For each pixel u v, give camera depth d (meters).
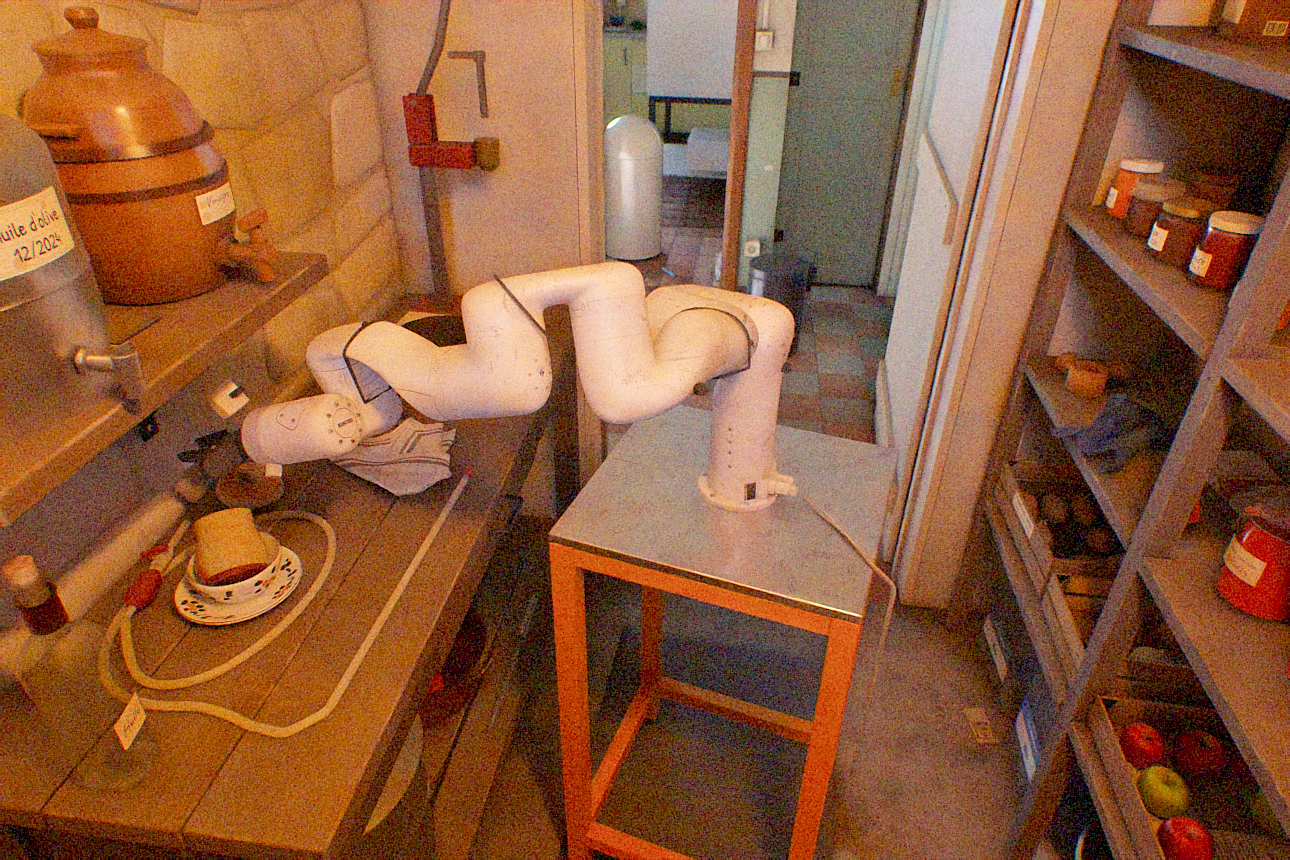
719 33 4.763
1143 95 1.556
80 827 0.809
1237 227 1.175
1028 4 1.584
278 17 1.358
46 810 0.804
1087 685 1.366
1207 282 1.227
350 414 0.965
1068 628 1.486
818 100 3.842
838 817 1.738
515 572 2.007
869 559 1.124
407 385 0.917
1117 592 1.284
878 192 4.031
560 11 1.609
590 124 1.748
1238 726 0.963
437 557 1.130
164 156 0.817
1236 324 1.033
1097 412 1.577
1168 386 1.648
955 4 2.305
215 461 0.990
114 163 0.792
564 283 0.844
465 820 1.453
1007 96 1.672
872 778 1.819
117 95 0.788
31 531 0.953
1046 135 1.614
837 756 1.866
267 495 1.210
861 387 3.360
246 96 1.286
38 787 0.824
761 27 3.367
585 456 2.161
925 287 2.240
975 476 2.041
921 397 2.124
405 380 0.918
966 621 2.235
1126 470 1.409
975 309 1.817
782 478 1.246
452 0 1.624
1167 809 1.222
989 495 1.967
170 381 0.765
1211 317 1.150
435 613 1.039
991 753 1.878
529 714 1.951
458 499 1.244
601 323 0.858
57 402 0.672
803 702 1.986
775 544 1.160
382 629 1.014
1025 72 1.582
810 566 1.121
